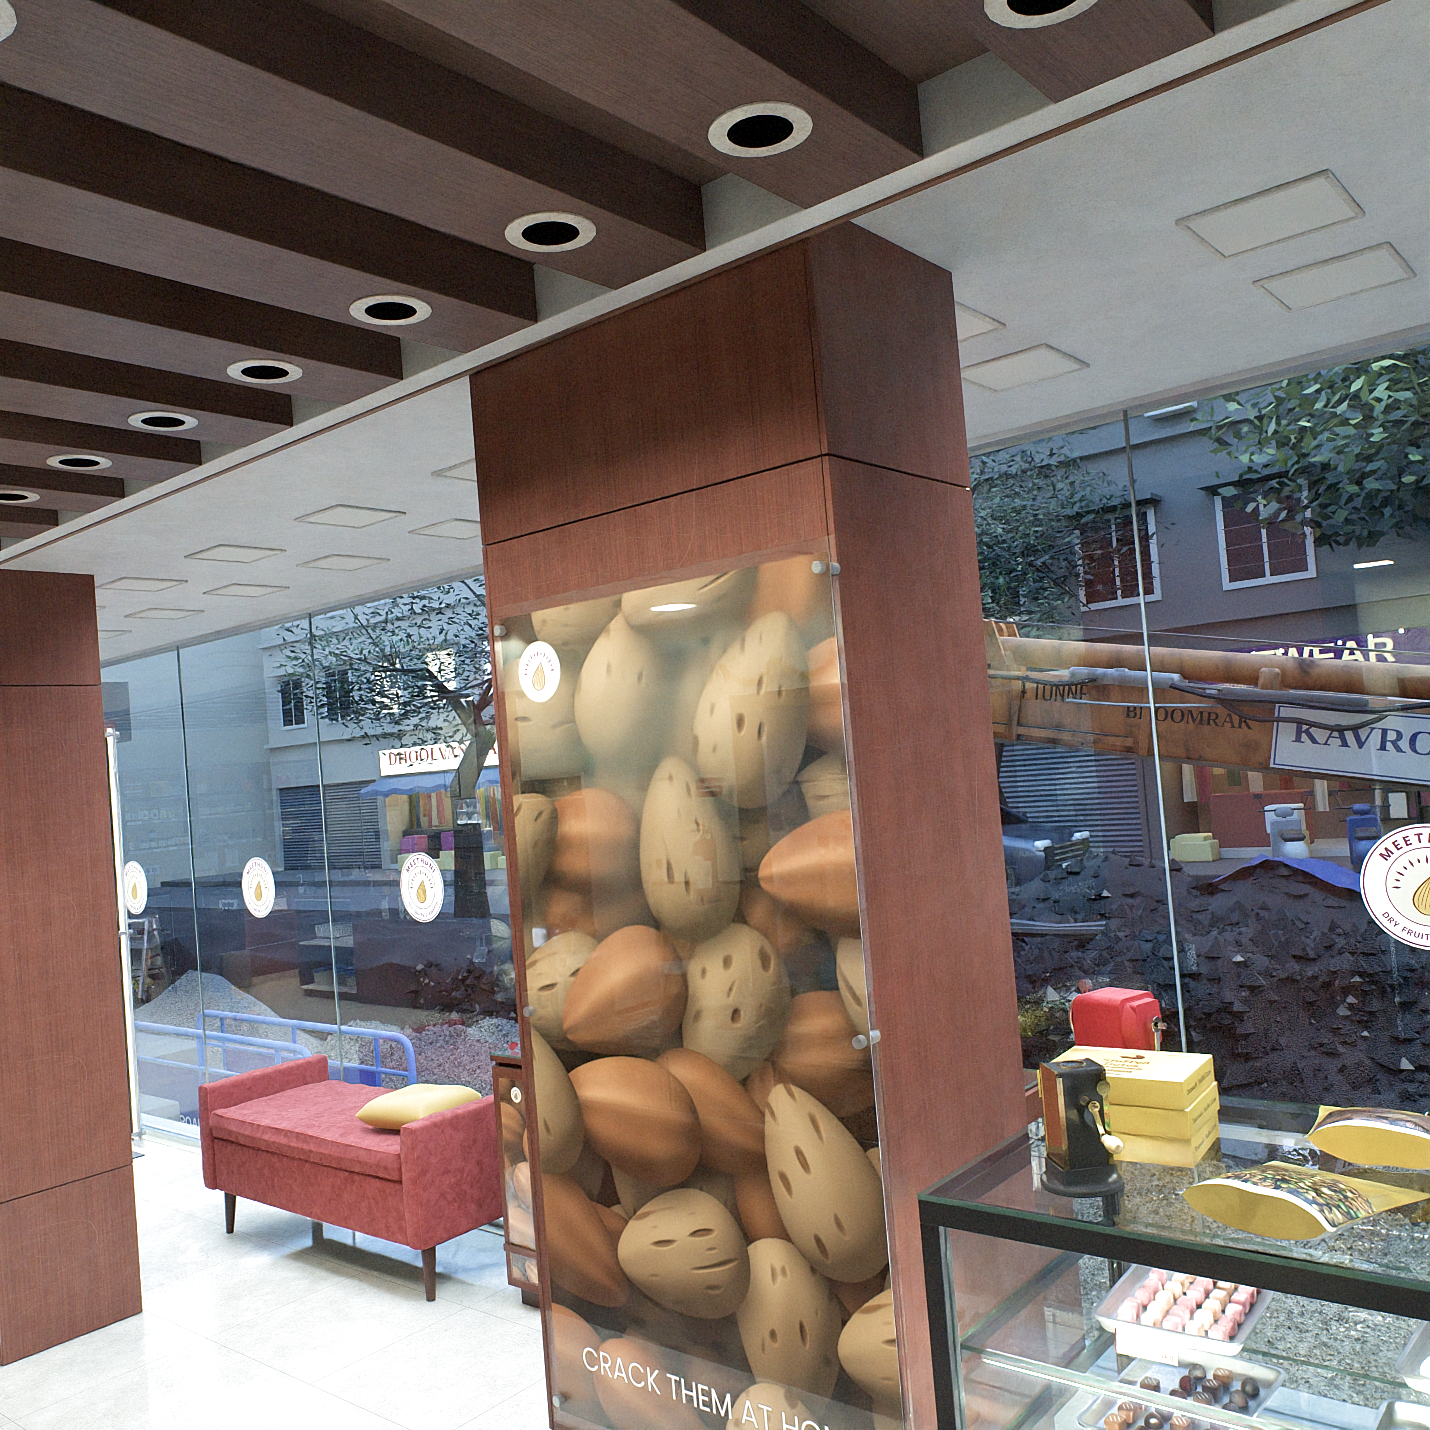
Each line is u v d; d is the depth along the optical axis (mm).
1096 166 1916
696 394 2094
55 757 4356
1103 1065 1854
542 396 2331
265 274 1917
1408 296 2641
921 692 2085
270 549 4299
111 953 4446
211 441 2773
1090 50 1478
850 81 1585
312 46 1435
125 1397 3793
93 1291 4304
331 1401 3662
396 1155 4320
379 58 1507
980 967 2160
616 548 2221
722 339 2055
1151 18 1422
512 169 1660
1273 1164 1608
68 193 1618
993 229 2120
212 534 4005
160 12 1295
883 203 1836
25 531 3490
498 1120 4232
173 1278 4722
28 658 4315
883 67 1653
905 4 1534
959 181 1928
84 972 4370
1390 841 2930
